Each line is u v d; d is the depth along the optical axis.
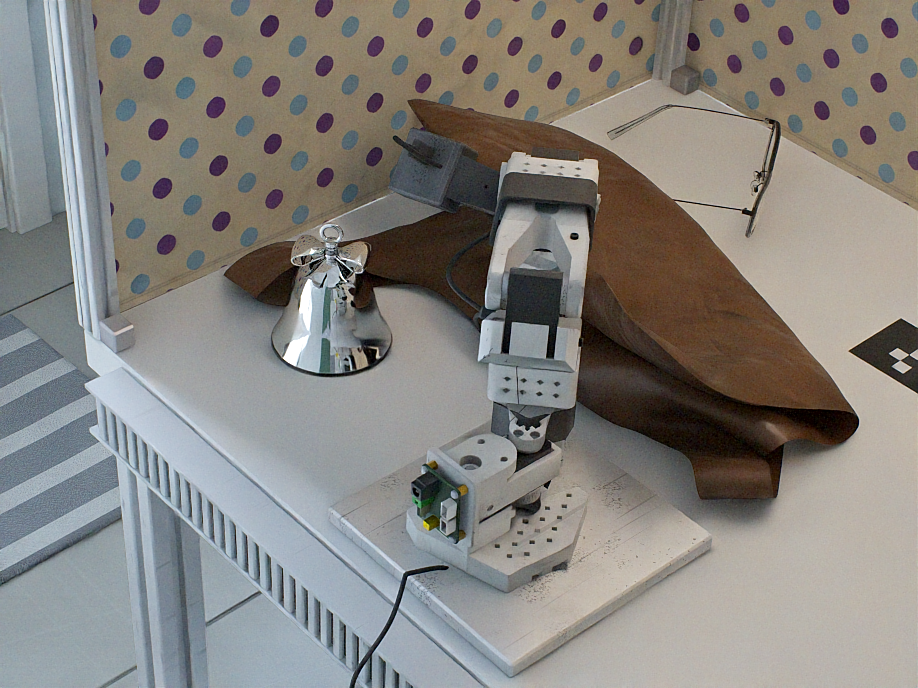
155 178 1.304
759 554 1.174
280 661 2.157
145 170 1.294
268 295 1.357
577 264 1.010
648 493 1.196
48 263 2.753
